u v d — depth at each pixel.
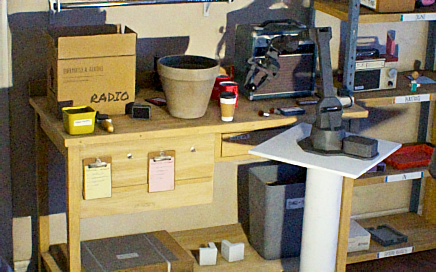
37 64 4.108
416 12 4.322
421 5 4.475
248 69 3.933
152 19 4.253
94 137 3.637
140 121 3.833
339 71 4.592
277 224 4.247
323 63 3.578
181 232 4.555
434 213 5.070
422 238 4.802
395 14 4.265
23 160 4.213
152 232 4.390
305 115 3.994
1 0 3.946
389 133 4.946
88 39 3.755
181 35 4.330
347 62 4.249
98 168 3.713
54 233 4.377
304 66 4.204
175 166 3.850
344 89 4.185
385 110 4.892
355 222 4.762
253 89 3.916
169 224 4.598
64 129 3.682
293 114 3.987
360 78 4.407
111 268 4.026
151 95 4.186
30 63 4.095
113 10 4.170
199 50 4.387
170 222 4.597
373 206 5.048
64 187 4.329
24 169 4.228
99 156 3.708
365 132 4.884
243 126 3.874
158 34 4.285
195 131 3.797
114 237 4.322
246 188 4.706
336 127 3.599
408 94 4.439
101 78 3.829
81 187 3.717
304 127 3.856
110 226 4.479
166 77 3.816
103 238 4.306
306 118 3.979
